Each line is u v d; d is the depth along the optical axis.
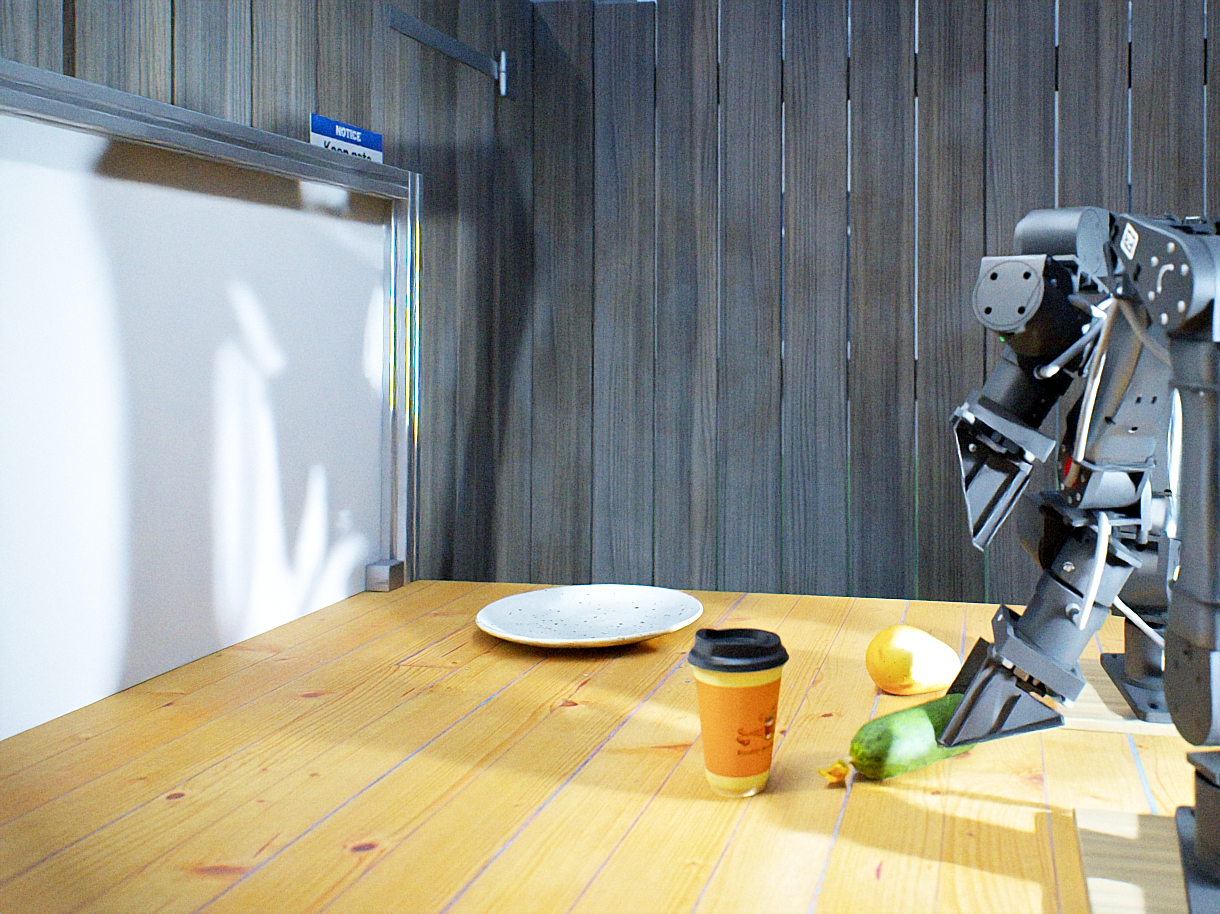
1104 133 2.328
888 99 2.415
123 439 1.157
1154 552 1.083
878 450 2.406
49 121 1.053
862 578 2.408
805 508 2.434
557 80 2.562
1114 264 1.039
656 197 2.512
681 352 2.494
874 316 2.413
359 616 1.446
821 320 2.435
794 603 1.506
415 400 1.646
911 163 2.403
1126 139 2.319
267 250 1.378
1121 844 0.784
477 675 1.195
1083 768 0.946
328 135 1.808
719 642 0.877
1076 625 0.879
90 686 1.120
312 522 1.467
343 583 1.537
